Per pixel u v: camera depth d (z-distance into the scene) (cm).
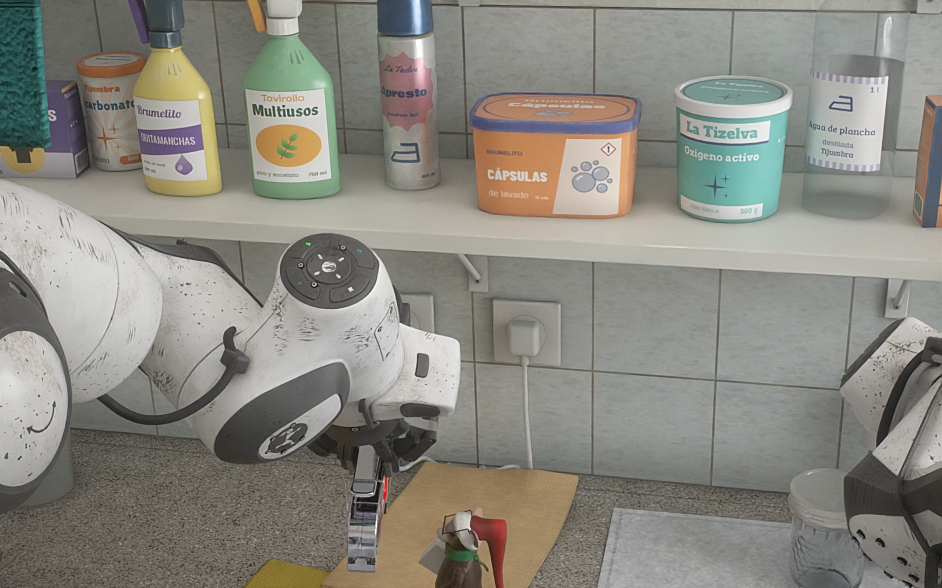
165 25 142.4
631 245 132.8
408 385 106.3
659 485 169.9
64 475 176.1
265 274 171.1
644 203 143.1
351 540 119.2
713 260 131.6
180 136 145.8
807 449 164.5
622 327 163.3
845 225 135.7
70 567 157.3
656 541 158.5
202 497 170.3
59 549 160.8
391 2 140.8
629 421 168.3
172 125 145.4
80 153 156.3
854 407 95.8
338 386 97.1
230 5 157.6
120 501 170.0
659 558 155.4
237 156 161.7
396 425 113.7
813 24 144.3
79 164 156.2
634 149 138.4
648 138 153.1
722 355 162.0
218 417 94.2
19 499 59.2
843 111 133.0
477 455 175.1
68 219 71.7
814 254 129.2
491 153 138.3
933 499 77.5
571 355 166.3
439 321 168.4
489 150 138.3
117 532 163.7
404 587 151.0
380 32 143.2
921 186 134.2
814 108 135.1
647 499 167.1
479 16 151.7
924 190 133.1
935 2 140.3
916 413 86.6
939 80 143.8
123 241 77.6
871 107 131.9
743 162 134.0
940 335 92.1
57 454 61.2
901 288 146.7
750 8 145.8
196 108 144.8
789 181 148.2
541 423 171.1
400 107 145.0
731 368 162.4
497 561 138.0
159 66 143.9
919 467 81.8
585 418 169.5
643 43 148.9
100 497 171.0
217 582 153.8
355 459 123.8
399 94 144.4
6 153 155.2
